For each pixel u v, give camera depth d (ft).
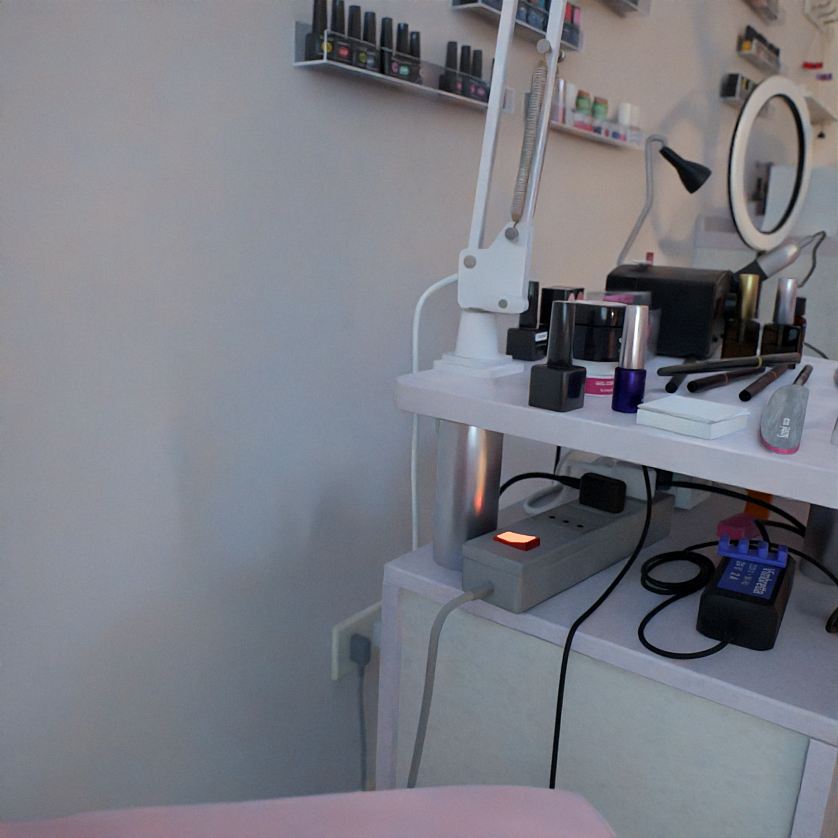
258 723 3.249
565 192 4.613
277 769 3.396
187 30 2.438
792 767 1.585
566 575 1.981
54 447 2.323
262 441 3.002
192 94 2.494
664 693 1.727
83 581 2.477
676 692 1.710
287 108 2.819
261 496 3.046
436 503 2.109
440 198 3.645
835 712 1.527
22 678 2.360
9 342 2.163
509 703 1.980
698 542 2.363
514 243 2.111
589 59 4.579
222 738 3.094
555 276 4.688
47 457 2.311
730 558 1.978
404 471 3.783
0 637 2.282
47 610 2.392
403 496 3.811
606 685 1.809
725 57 6.480
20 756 2.395
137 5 2.290
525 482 4.826
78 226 2.266
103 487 2.480
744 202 4.841
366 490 3.570
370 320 3.391
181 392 2.661
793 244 2.748
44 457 2.303
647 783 1.786
